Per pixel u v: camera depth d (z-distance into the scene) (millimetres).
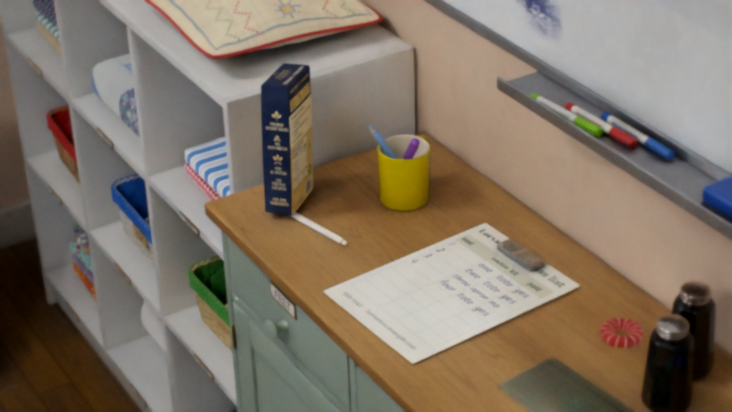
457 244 2303
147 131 2810
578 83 2172
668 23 1965
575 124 2096
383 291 2203
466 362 2062
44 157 3574
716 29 1890
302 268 2266
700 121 1967
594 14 2095
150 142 2824
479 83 2429
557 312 2154
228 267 2475
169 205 2792
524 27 2251
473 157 2512
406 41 2592
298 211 2404
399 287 2210
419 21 2535
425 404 1988
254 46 2470
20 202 3994
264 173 2353
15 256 3975
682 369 1918
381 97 2573
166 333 3038
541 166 2344
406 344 2093
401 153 2425
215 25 2488
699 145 1983
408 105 2612
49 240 3702
